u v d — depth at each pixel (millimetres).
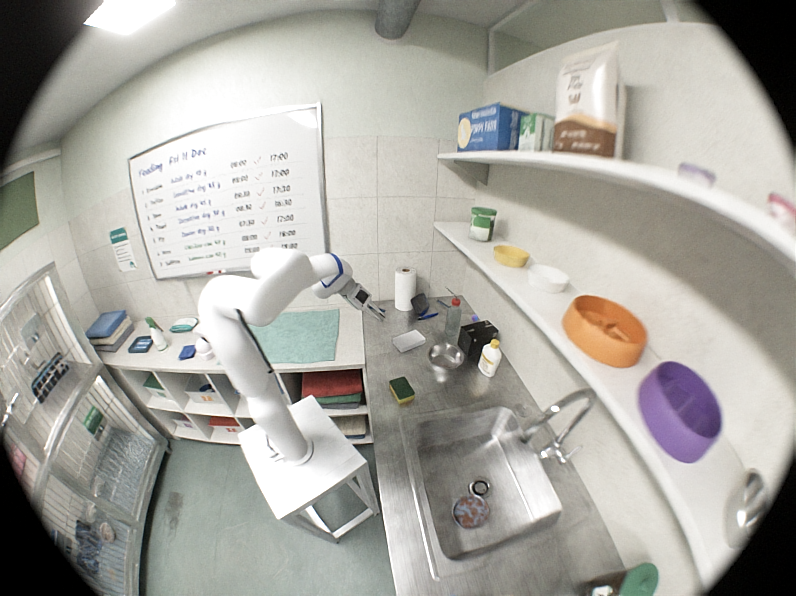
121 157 651
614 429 457
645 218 366
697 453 138
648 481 301
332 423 793
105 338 825
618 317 453
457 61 818
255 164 934
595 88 267
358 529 1035
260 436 709
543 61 496
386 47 749
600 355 360
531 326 862
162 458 1102
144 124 621
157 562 413
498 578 330
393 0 423
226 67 633
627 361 335
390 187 1129
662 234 329
